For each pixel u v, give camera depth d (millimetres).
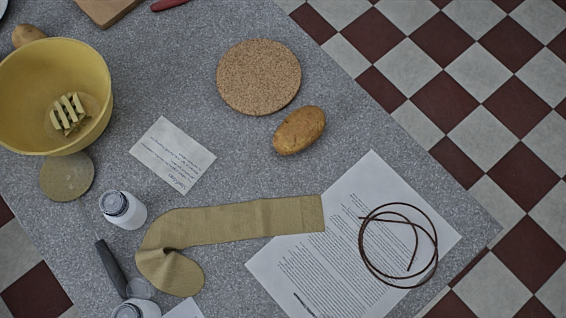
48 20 1024
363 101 952
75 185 899
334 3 1955
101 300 832
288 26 1011
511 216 1657
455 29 1909
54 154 837
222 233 866
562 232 1636
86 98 957
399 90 1824
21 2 1041
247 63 969
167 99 958
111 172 909
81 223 877
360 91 959
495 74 1840
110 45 1001
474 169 1715
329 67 978
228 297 831
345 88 962
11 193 898
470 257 849
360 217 866
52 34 1012
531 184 1694
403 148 918
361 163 909
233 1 1034
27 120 917
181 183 899
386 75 1843
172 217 876
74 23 1021
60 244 865
